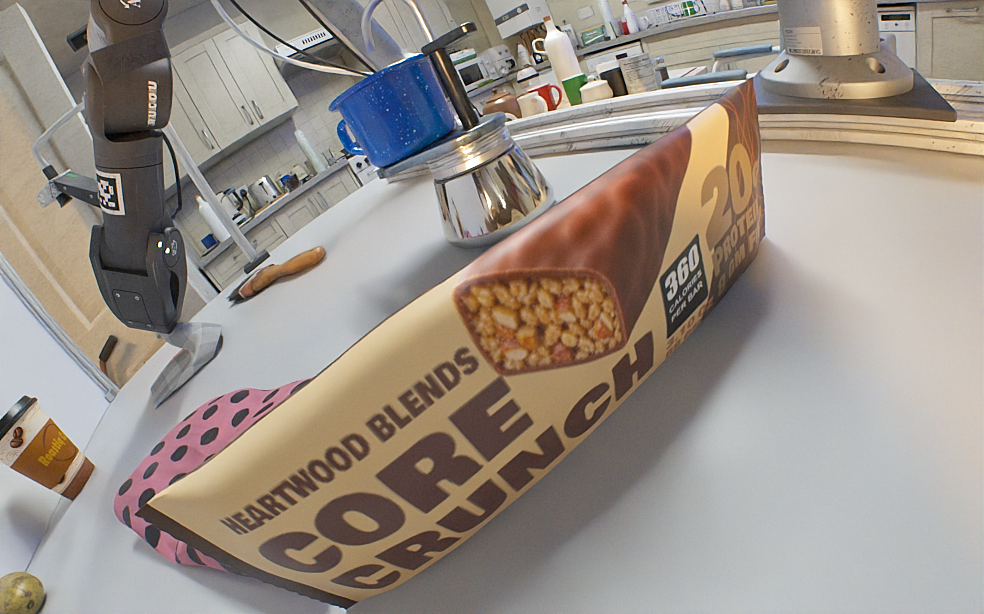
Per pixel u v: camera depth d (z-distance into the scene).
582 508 0.075
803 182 0.133
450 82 0.172
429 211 0.324
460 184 0.187
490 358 0.057
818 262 0.097
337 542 0.052
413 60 0.162
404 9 2.247
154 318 0.261
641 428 0.085
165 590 0.084
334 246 0.389
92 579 0.096
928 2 0.661
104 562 0.105
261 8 1.777
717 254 0.086
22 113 0.390
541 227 0.060
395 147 0.183
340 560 0.054
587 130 0.272
